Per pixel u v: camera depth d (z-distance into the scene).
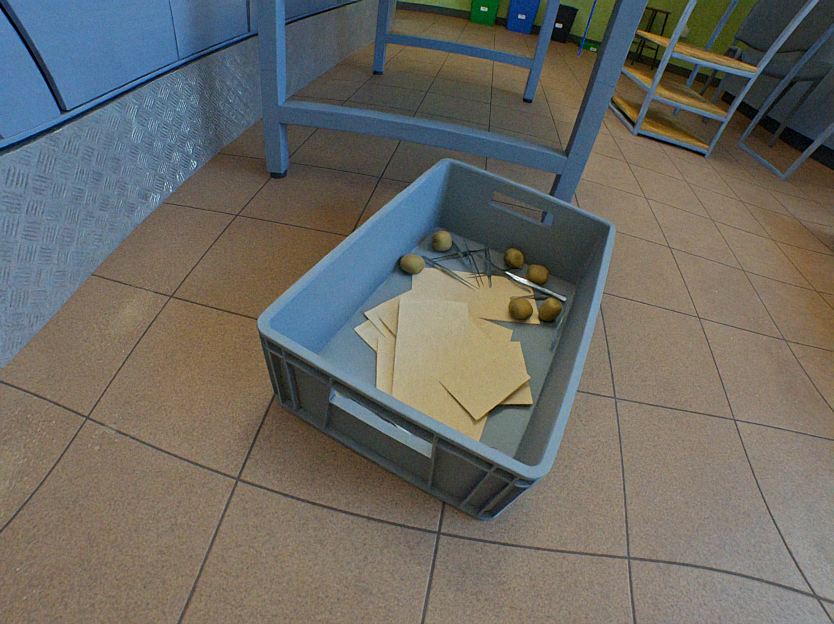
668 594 0.472
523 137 1.523
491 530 0.535
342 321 0.746
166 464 0.543
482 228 0.943
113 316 0.720
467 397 0.657
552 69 2.591
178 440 0.574
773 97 1.899
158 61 0.807
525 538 0.529
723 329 0.882
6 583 0.407
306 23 1.510
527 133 1.562
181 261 0.848
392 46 2.467
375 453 0.588
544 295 0.869
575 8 3.546
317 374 0.502
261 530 0.502
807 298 1.032
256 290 0.812
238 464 0.564
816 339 0.898
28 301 0.632
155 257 0.849
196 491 0.524
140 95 0.790
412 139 0.959
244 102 1.266
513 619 0.447
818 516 0.568
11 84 0.521
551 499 0.573
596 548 0.519
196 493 0.522
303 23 1.484
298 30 1.464
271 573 0.463
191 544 0.470
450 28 3.327
